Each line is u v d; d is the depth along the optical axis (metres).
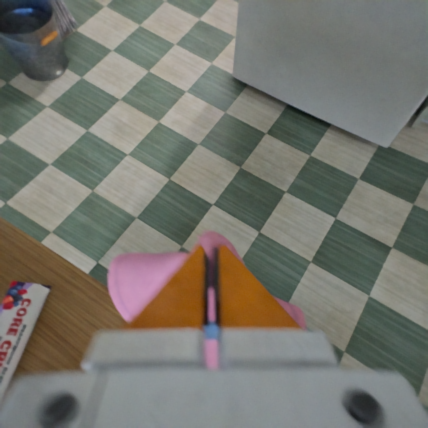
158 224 1.479
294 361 0.089
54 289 0.435
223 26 2.033
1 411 0.073
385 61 1.355
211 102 1.790
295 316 0.184
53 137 1.664
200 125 1.724
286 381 0.077
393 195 1.567
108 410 0.072
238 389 0.075
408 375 1.253
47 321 0.418
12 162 1.597
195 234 1.462
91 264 1.396
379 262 1.428
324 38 1.412
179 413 0.071
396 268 1.419
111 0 2.092
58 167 1.593
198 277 0.123
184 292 0.115
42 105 1.745
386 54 1.336
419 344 1.298
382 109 1.496
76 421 0.071
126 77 1.846
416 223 1.509
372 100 1.490
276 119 1.750
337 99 1.571
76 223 1.473
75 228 1.463
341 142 1.693
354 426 0.070
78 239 1.442
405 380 0.079
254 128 1.723
